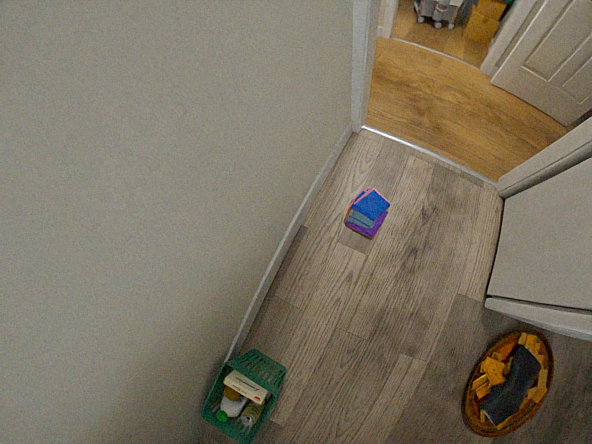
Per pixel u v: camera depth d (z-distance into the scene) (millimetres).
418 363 639
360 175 880
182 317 305
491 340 648
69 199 93
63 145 76
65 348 86
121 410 153
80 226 108
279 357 653
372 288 735
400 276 747
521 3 595
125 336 177
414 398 591
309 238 797
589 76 622
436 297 717
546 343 594
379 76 1098
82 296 115
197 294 337
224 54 191
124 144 132
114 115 111
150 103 140
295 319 701
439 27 1351
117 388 154
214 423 406
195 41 147
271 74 291
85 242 116
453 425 535
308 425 559
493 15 1043
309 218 822
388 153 914
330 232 804
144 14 85
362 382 621
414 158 906
